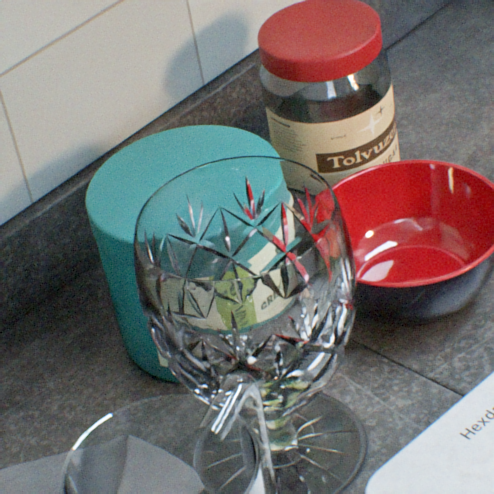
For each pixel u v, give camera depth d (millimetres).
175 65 935
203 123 958
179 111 943
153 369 832
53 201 885
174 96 944
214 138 834
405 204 880
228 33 962
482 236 853
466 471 722
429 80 1038
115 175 820
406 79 1044
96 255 926
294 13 898
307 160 892
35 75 852
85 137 898
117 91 905
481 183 846
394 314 805
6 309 884
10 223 874
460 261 860
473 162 953
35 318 896
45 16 843
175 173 812
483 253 849
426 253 871
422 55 1066
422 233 880
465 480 717
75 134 891
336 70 854
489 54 1053
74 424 817
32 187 880
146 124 934
